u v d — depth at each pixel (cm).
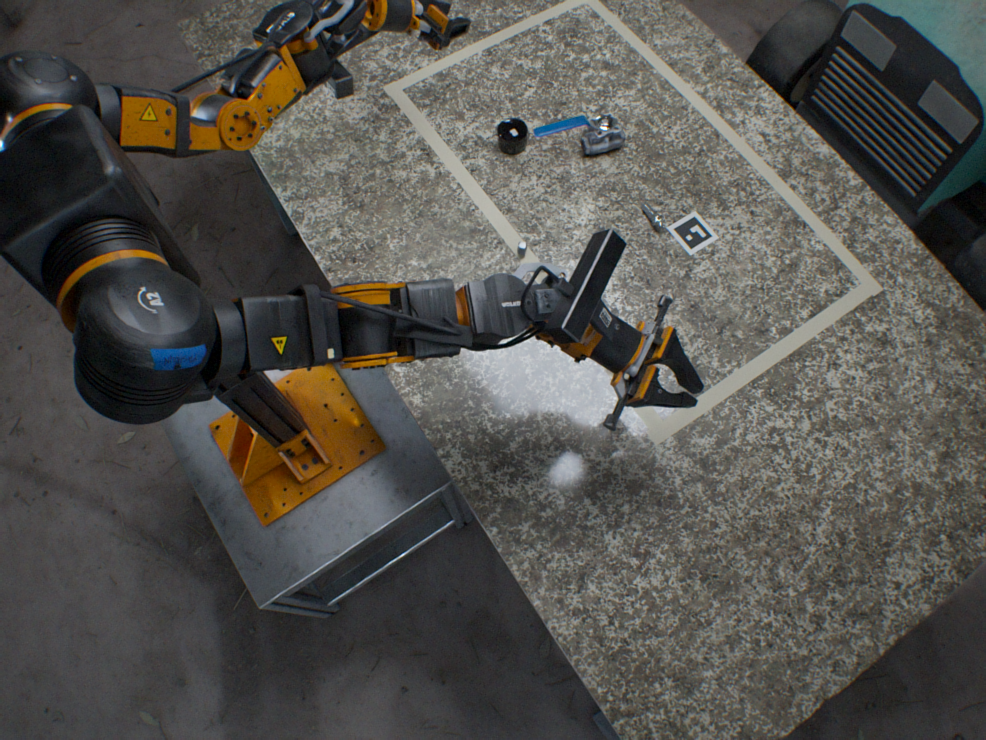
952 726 142.4
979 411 94.7
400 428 123.7
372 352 66.8
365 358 66.6
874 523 89.5
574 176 111.0
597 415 96.4
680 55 120.3
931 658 148.4
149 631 156.1
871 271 103.5
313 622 156.7
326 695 150.7
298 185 111.9
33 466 171.9
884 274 103.2
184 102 72.1
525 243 104.4
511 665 152.3
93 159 51.9
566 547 90.0
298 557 115.8
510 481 93.4
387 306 68.4
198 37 125.9
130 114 68.0
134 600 159.0
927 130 129.9
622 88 117.6
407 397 98.1
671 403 78.4
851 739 143.0
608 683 83.6
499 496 92.7
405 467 121.1
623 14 124.3
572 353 77.5
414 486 119.8
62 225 51.7
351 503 119.0
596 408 96.7
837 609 85.7
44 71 60.1
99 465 171.6
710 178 110.3
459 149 113.5
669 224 107.3
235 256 192.9
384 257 106.4
